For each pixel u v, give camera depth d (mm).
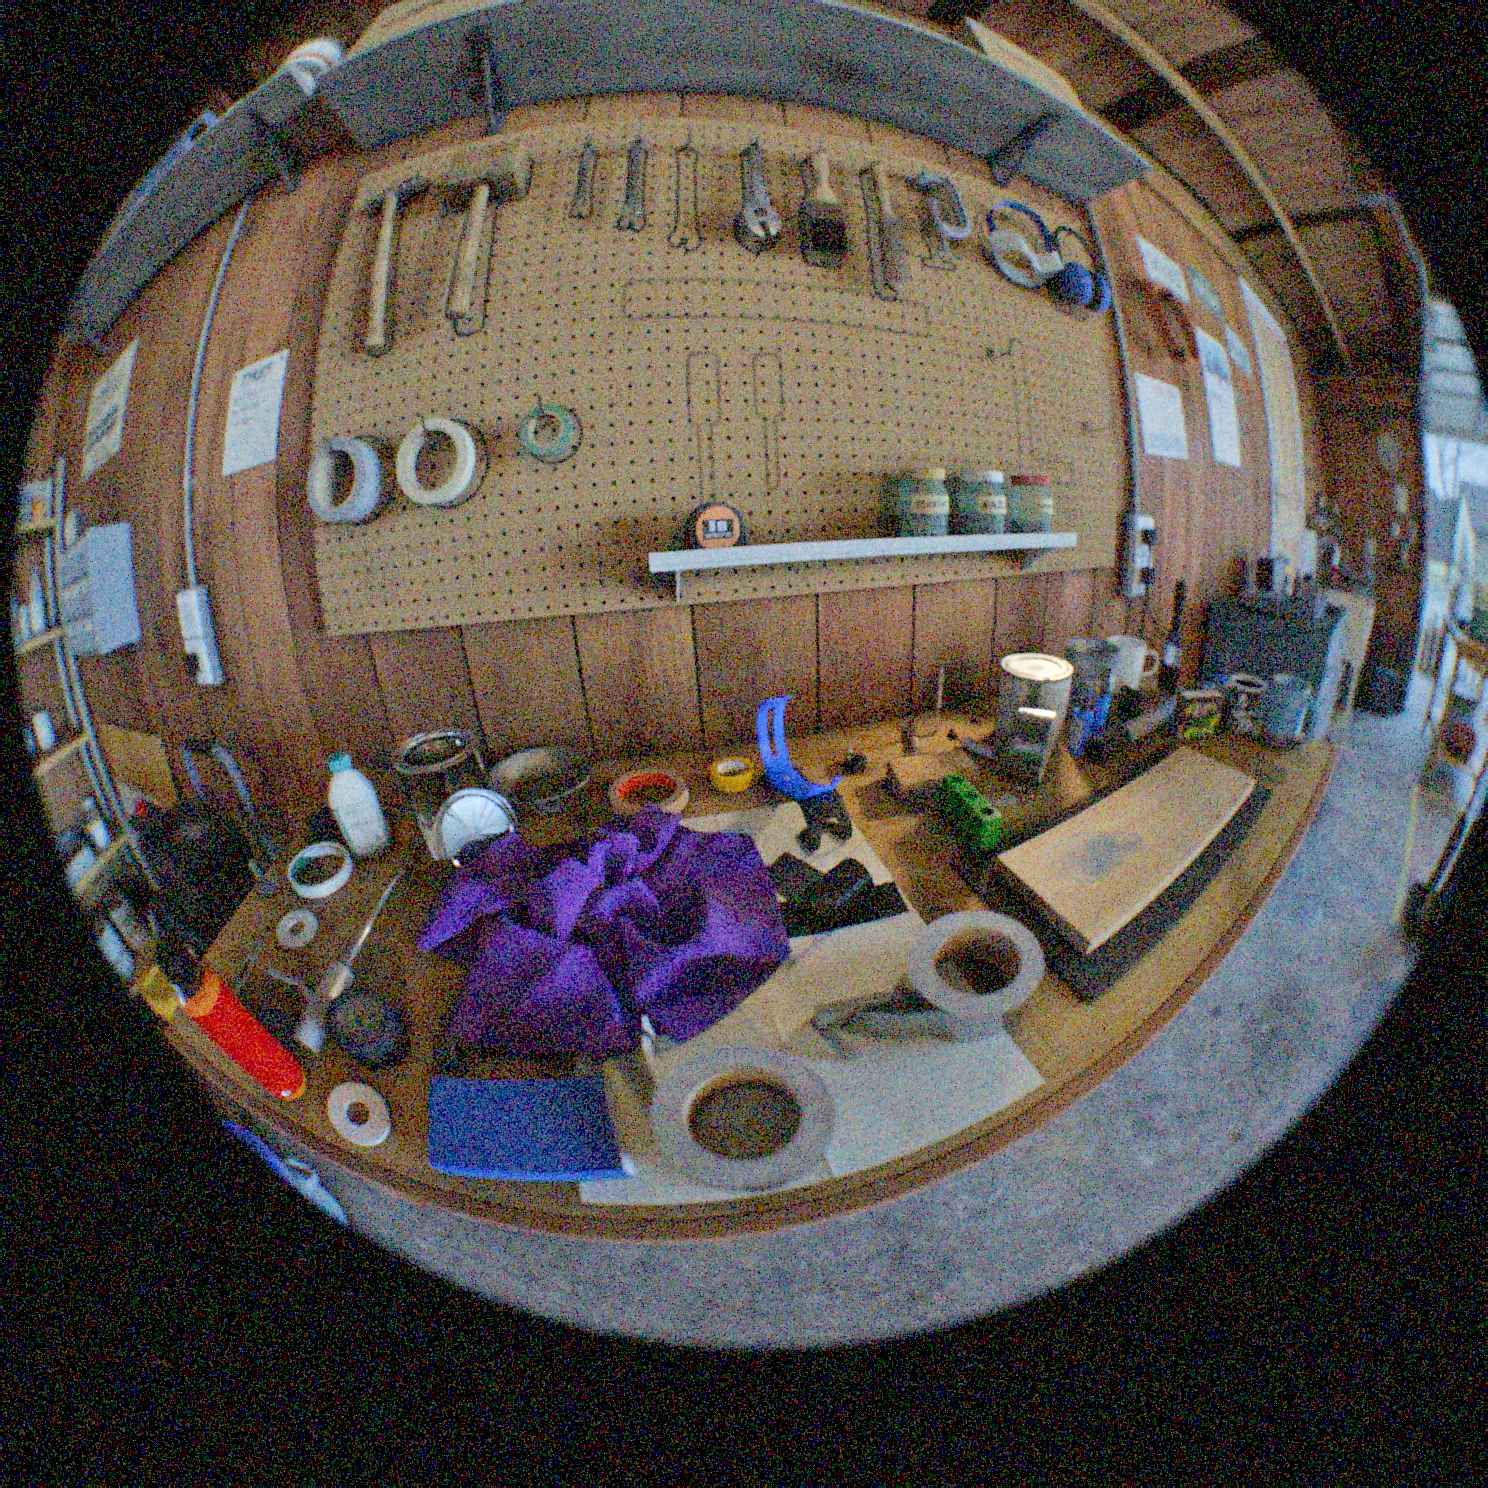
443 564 521
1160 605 914
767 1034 228
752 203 493
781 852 439
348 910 264
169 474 329
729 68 416
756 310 560
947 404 648
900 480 607
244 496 419
